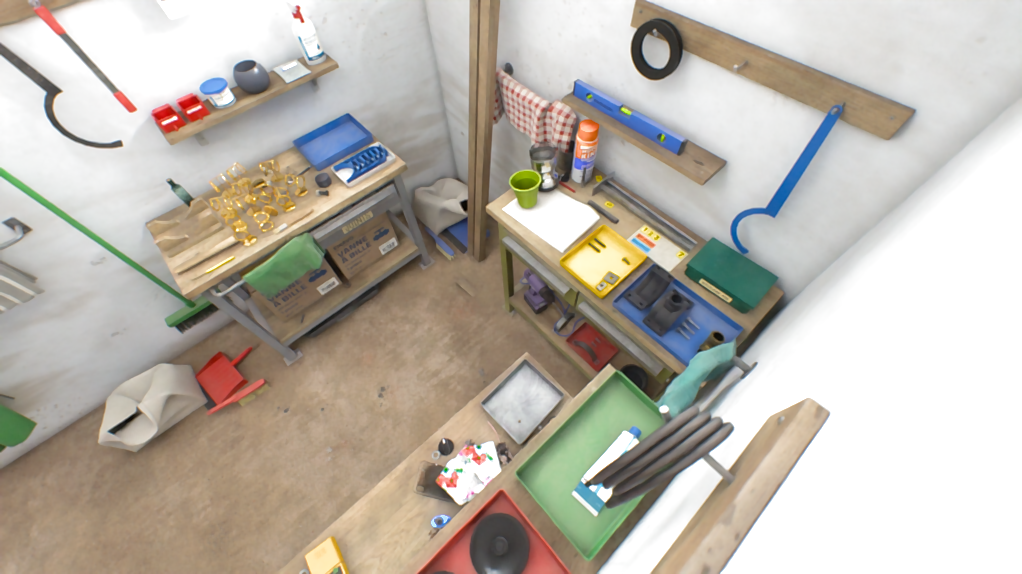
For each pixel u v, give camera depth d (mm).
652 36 1195
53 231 1536
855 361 397
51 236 1541
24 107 1290
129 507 1858
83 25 1267
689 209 1475
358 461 1924
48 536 1809
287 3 1538
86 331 1842
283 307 2039
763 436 376
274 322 2113
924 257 470
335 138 1949
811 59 939
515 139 2061
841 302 661
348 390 2109
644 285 1365
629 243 1446
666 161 1274
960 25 741
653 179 1520
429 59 2164
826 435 323
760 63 1005
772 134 1103
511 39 1653
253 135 1805
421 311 2340
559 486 702
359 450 1950
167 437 2018
